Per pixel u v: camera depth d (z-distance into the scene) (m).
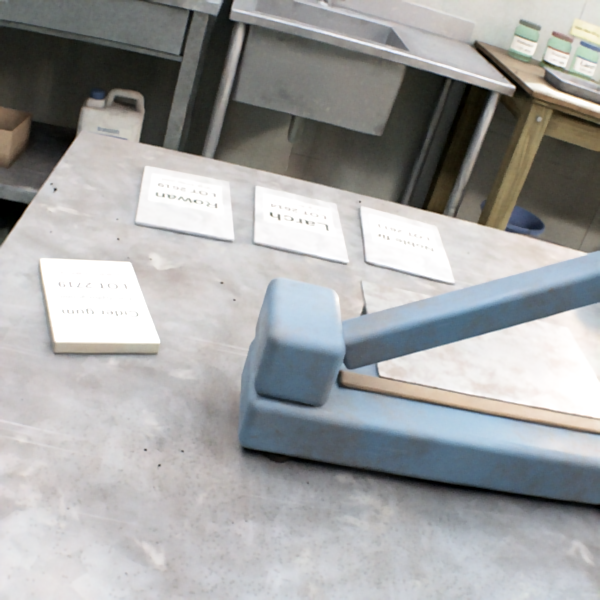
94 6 1.887
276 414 0.498
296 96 2.156
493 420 0.543
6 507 0.423
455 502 0.533
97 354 0.571
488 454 0.521
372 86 2.143
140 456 0.492
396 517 0.505
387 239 0.888
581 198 2.916
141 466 0.484
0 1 1.822
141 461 0.488
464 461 0.523
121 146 0.936
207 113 2.719
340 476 0.527
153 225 0.769
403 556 0.475
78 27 1.913
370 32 2.450
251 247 0.791
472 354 0.609
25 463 0.457
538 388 0.591
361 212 0.939
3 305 0.590
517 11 2.555
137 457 0.490
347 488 0.518
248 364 0.544
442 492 0.539
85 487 0.455
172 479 0.482
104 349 0.571
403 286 0.806
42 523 0.421
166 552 0.430
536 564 0.496
